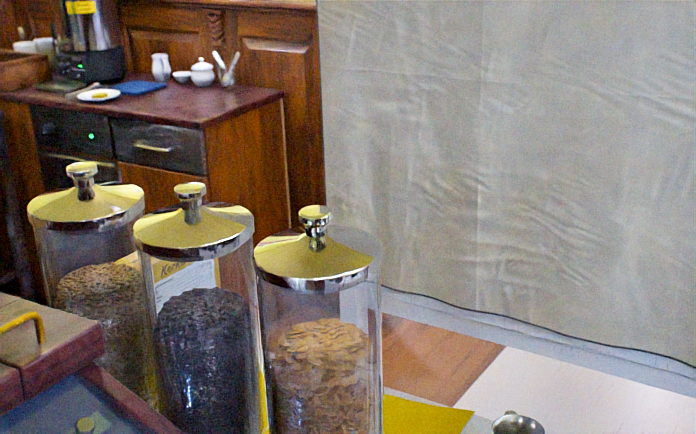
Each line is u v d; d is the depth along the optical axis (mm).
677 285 1357
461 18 1399
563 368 2556
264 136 3089
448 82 1452
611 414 2342
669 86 1258
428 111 1494
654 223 1339
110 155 3054
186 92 3147
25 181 3353
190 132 2812
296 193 3323
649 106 1280
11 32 3816
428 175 1537
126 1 3431
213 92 3134
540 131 1391
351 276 798
